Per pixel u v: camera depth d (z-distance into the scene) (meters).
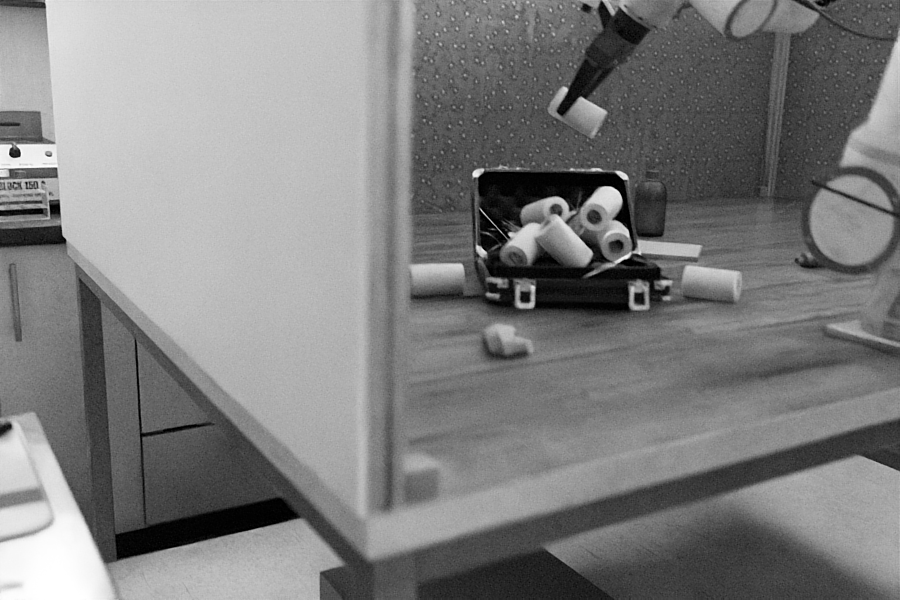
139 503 2.217
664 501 0.810
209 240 0.884
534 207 1.395
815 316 1.239
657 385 0.936
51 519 0.791
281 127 0.693
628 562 1.877
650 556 1.903
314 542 1.925
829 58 2.435
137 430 2.177
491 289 1.222
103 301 1.489
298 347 0.706
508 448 0.765
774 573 1.849
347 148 0.596
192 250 0.940
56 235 1.963
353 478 0.639
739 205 2.394
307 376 0.696
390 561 0.670
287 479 0.805
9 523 0.783
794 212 2.285
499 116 2.132
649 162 2.400
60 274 2.014
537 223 1.393
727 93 2.492
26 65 2.446
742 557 1.909
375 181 0.588
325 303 0.652
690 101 2.429
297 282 0.695
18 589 0.690
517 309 1.235
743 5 1.125
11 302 1.974
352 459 0.637
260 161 0.740
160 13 0.958
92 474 1.772
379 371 0.619
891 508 2.151
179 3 0.894
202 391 0.982
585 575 1.823
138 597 1.707
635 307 1.219
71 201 1.570
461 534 0.686
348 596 1.528
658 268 1.247
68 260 2.017
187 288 0.971
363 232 0.591
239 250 0.808
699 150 2.483
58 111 1.597
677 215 2.178
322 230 0.644
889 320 1.080
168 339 1.091
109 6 1.165
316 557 1.865
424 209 2.081
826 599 1.759
